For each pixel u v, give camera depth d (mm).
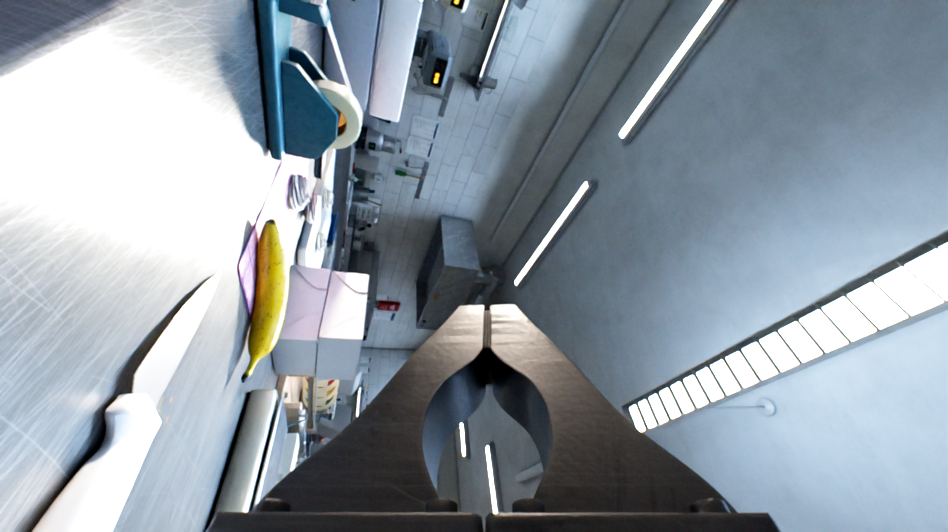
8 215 111
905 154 1257
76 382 151
